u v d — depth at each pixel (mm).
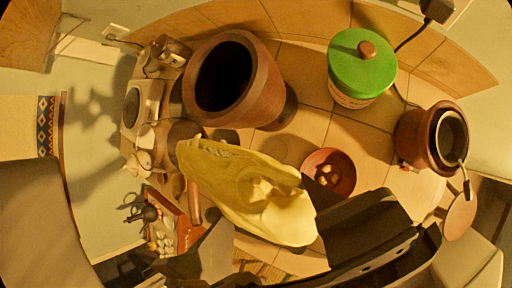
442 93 189
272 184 355
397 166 249
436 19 62
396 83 239
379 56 153
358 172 284
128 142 626
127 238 1021
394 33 152
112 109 739
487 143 157
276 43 335
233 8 239
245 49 180
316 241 319
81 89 500
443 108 131
